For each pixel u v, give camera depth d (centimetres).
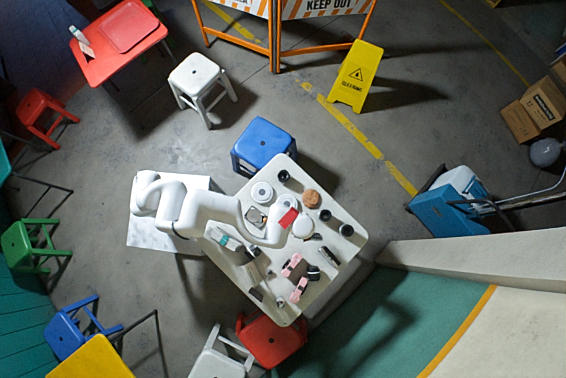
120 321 171.0
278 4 146.5
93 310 171.2
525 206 97.0
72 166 196.9
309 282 116.8
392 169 206.1
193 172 199.8
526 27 264.8
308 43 231.1
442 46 240.2
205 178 132.6
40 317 146.5
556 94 171.3
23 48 227.5
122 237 186.0
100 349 103.7
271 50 191.3
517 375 41.7
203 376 127.3
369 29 239.1
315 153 206.7
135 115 209.2
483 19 258.0
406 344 88.9
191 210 73.0
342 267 118.8
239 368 129.5
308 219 81.0
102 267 179.7
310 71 223.8
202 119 194.2
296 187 126.5
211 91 216.1
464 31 249.0
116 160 199.6
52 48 226.5
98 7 174.4
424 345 80.3
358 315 144.7
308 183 127.1
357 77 185.4
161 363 165.6
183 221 72.1
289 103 215.7
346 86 196.4
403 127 215.2
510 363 46.2
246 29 232.9
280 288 115.8
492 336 58.6
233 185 198.7
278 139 160.3
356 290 181.6
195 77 168.7
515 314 57.3
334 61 227.4
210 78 168.6
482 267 80.3
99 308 172.0
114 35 144.8
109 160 199.4
